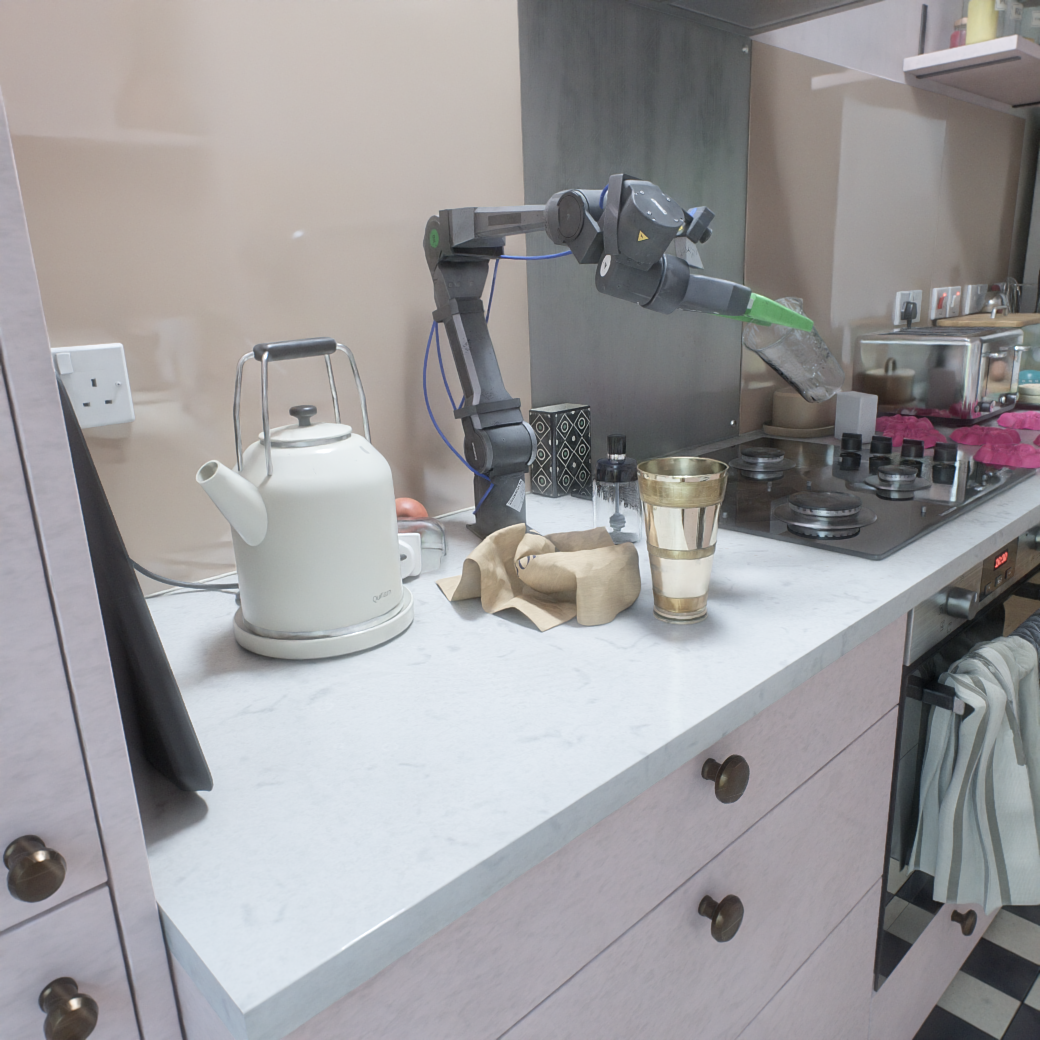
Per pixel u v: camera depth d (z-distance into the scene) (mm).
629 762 612
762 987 892
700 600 845
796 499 1172
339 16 1023
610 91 1366
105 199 882
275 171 1002
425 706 705
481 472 1122
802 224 1833
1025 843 1045
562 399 1414
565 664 771
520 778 598
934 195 2267
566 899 620
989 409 1786
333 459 783
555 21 1261
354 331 1114
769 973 898
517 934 587
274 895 492
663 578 840
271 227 1011
